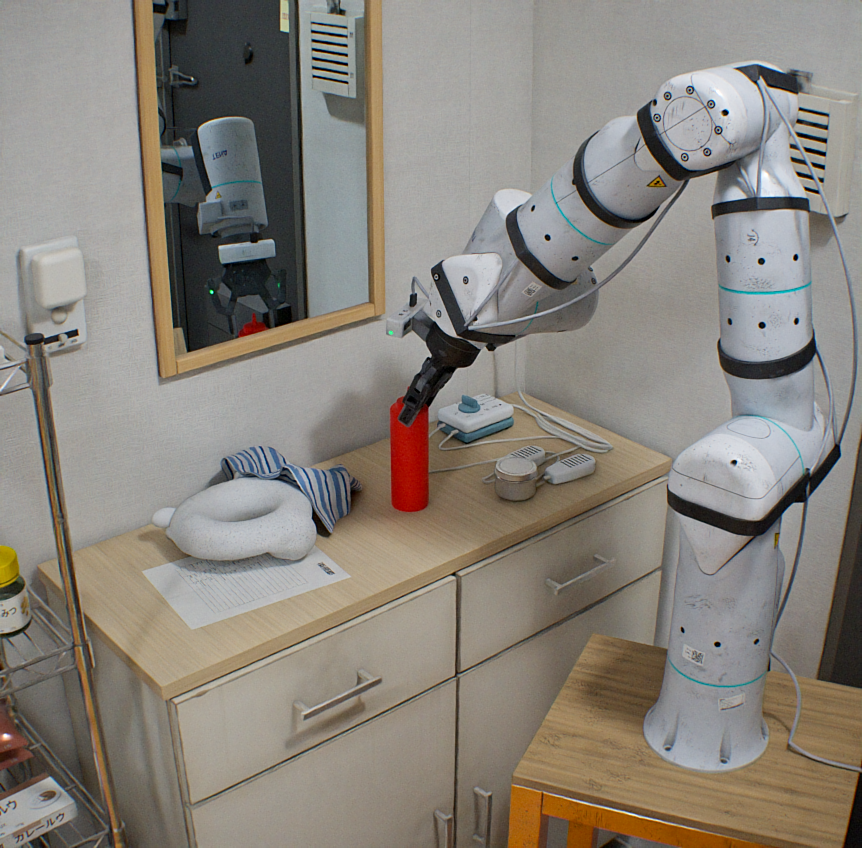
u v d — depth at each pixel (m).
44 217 1.569
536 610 1.892
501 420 2.095
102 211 1.622
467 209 2.053
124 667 1.573
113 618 1.599
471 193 2.047
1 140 1.493
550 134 2.056
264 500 1.783
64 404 1.681
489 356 2.201
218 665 1.519
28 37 1.467
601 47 1.913
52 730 1.840
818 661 1.916
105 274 1.657
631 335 2.046
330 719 1.671
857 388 1.726
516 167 2.094
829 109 1.591
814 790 1.411
